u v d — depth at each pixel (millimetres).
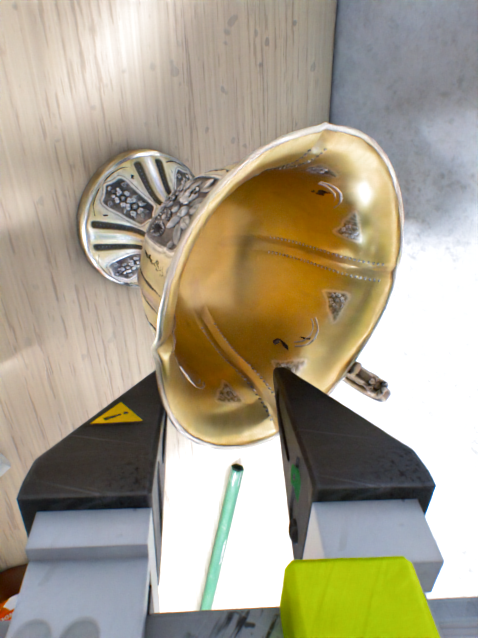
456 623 104
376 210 155
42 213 170
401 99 214
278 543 401
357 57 222
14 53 146
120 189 174
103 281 196
